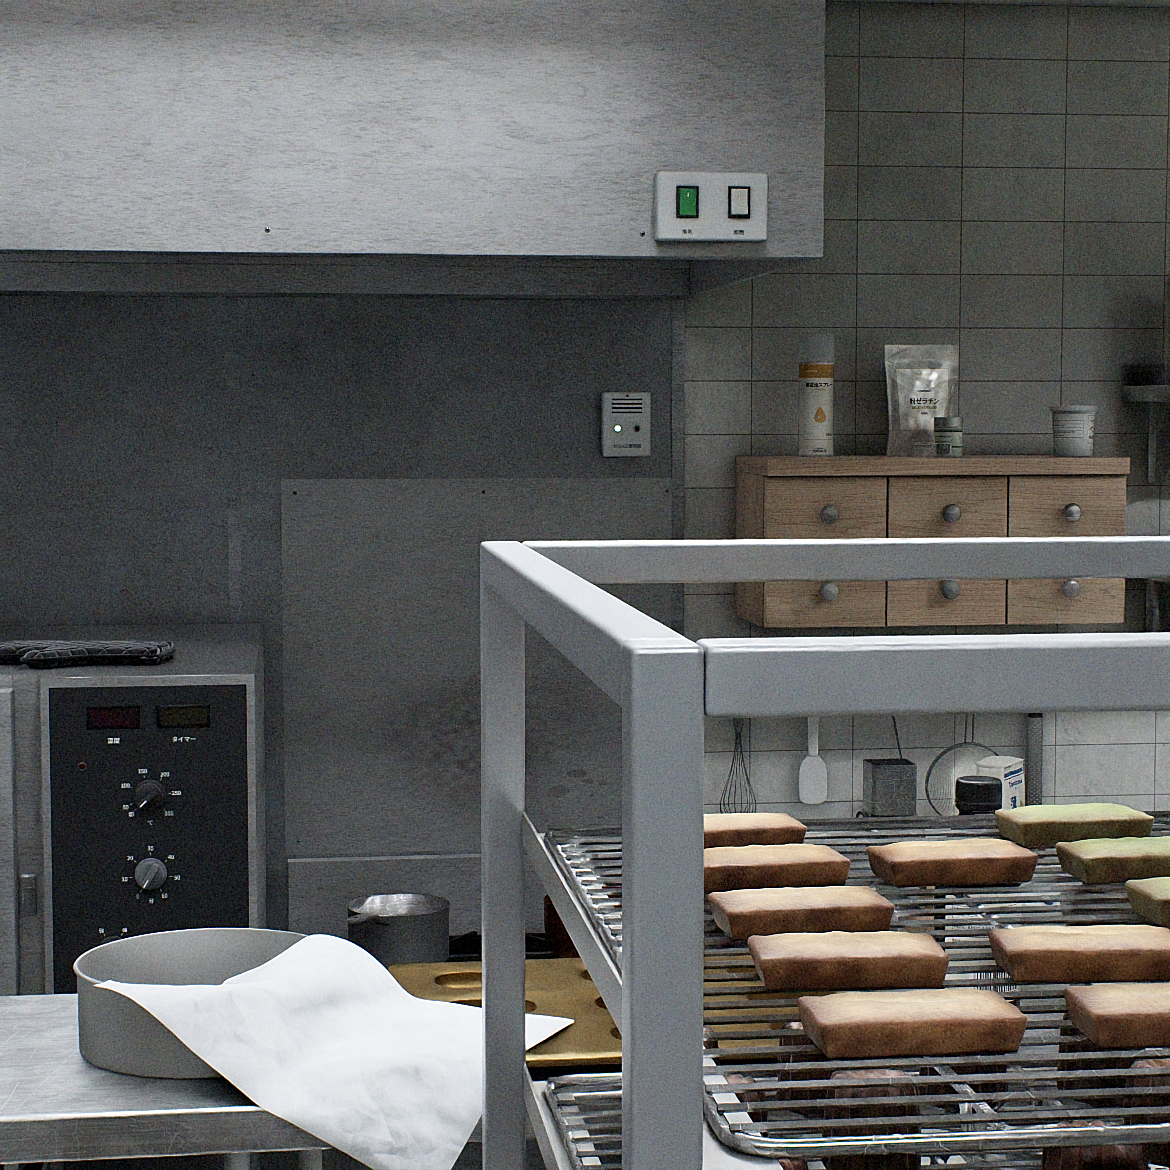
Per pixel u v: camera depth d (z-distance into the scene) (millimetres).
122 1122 1395
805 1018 875
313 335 4037
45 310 3973
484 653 1327
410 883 4095
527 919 4129
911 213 4164
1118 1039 864
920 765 4248
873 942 962
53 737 3203
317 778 4098
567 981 1642
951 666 748
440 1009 1537
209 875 3247
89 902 3227
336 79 2921
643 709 735
